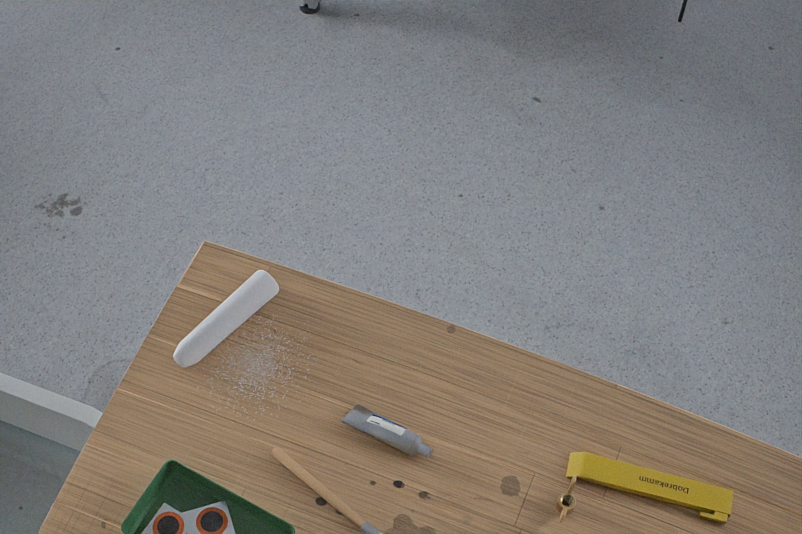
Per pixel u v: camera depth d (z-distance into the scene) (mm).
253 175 1920
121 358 1785
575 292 1833
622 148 1953
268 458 754
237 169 1926
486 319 1812
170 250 1861
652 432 762
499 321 1811
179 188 1911
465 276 1842
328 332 789
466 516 739
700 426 764
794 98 2024
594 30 2073
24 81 2022
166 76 2016
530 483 748
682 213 1900
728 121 1989
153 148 1946
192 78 2012
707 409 1756
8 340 1799
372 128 1961
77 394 1761
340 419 764
